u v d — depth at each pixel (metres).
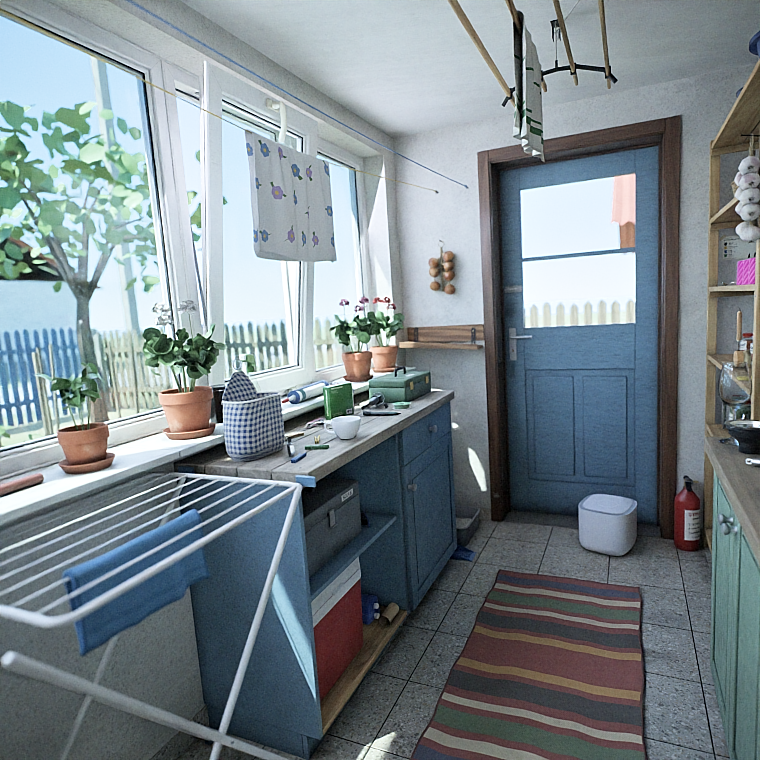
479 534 2.979
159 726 1.533
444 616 2.222
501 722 1.631
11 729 1.166
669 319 2.615
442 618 2.205
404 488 2.052
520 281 3.037
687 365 2.626
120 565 0.946
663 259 2.595
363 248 3.008
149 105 1.676
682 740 1.533
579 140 2.654
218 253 1.810
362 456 2.080
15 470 1.296
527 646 1.981
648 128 2.529
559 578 2.438
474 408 3.096
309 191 1.791
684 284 2.579
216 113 1.726
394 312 3.067
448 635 2.090
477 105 2.625
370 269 3.060
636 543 2.750
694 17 1.909
